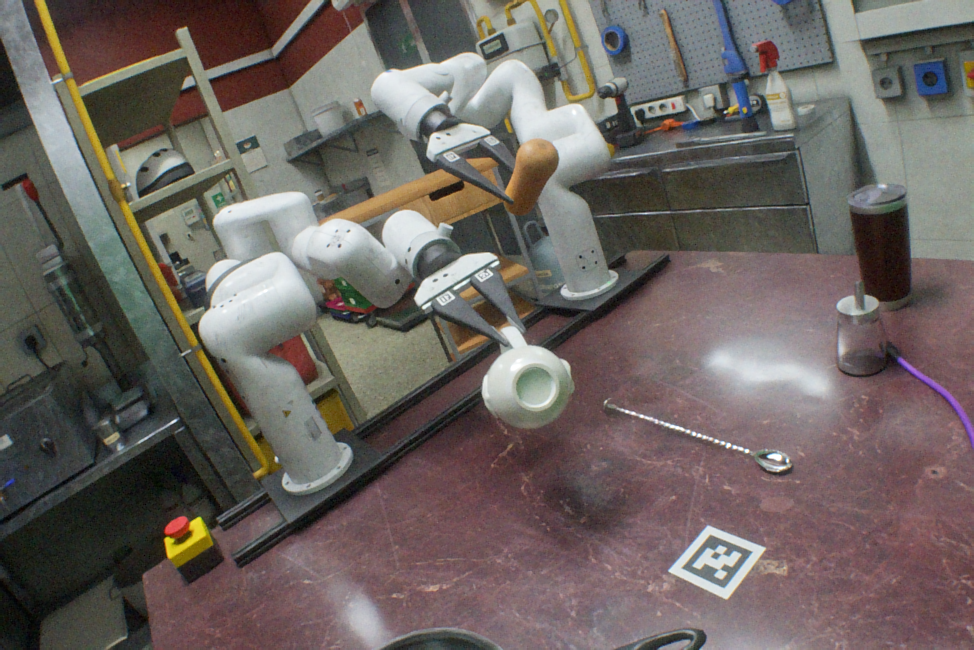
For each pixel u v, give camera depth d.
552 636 0.498
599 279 1.154
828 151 1.478
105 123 1.817
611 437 0.753
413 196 2.328
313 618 0.622
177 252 7.955
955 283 0.732
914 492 0.467
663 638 0.403
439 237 0.774
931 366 0.607
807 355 0.741
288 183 4.908
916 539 0.422
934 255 1.576
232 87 4.531
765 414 0.670
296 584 0.691
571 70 2.407
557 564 0.582
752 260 1.088
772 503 0.540
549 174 0.762
